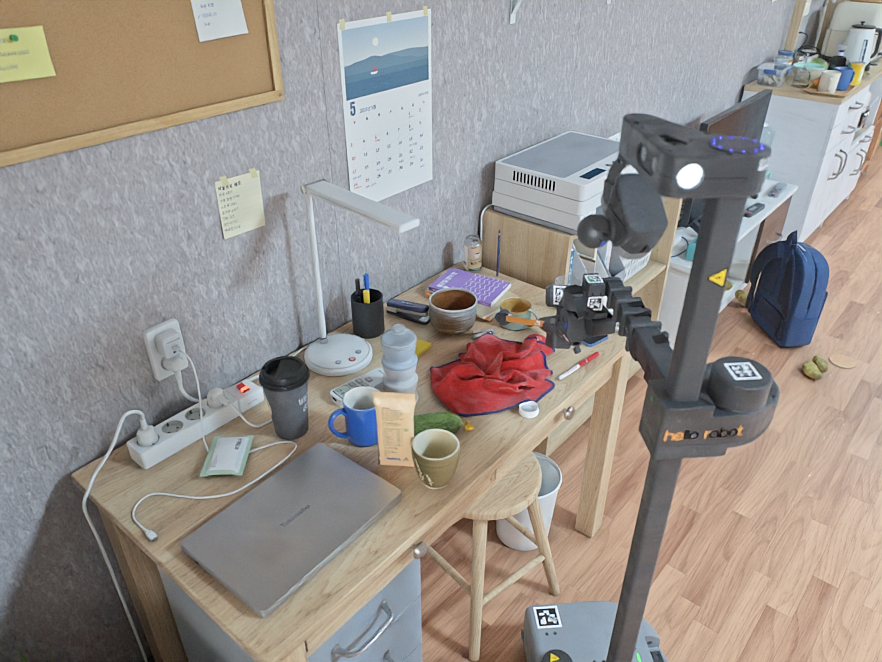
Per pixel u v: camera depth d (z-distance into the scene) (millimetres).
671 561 2040
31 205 1115
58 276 1188
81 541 1412
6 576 1310
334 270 1705
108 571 1492
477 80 1874
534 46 2021
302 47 1407
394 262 1873
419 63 1680
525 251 2036
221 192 1379
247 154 1395
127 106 1169
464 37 1774
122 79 1147
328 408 1482
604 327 1386
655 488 1083
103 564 1475
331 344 1660
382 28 1552
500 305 1746
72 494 1358
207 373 1512
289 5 1350
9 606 1337
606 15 2269
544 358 1604
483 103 1930
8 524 1277
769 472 2355
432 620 1874
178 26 1188
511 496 1649
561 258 1961
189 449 1372
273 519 1194
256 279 1526
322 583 1105
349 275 1753
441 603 1919
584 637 1653
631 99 2619
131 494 1269
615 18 2320
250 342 1576
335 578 1113
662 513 1114
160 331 1370
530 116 2133
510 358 1599
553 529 2143
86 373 1291
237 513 1206
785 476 2339
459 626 1858
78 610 1467
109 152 1182
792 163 3495
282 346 1659
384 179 1725
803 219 3573
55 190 1136
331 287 1718
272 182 1467
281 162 1467
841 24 3879
